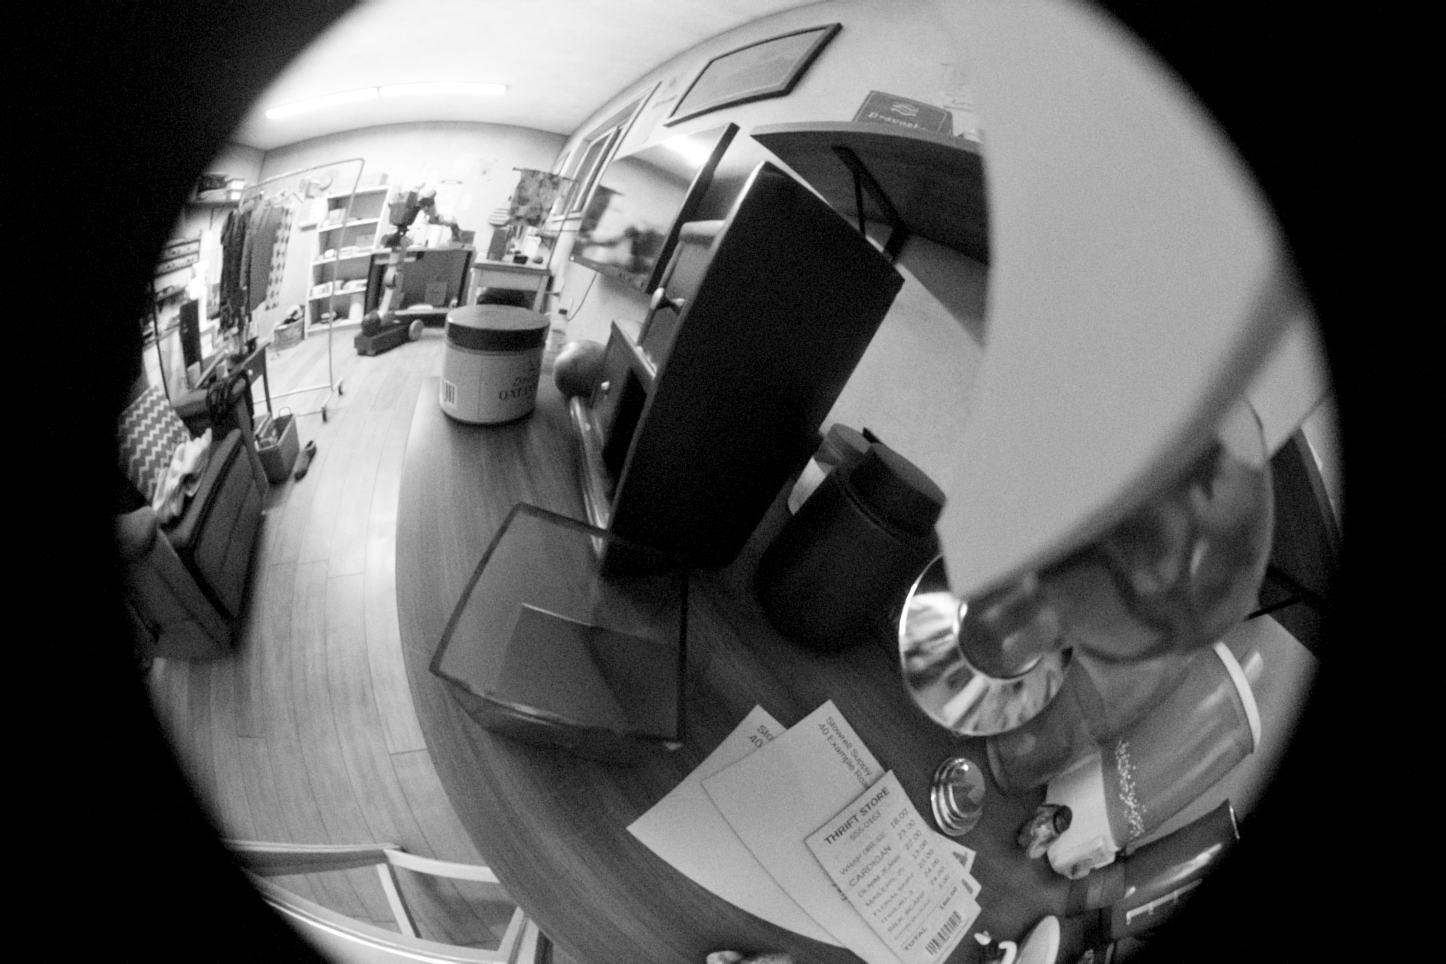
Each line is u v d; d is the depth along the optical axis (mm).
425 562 138
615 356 265
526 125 1337
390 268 1199
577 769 103
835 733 165
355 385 1117
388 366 1430
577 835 75
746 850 92
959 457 340
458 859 200
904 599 237
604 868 65
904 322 361
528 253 2144
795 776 135
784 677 192
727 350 134
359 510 740
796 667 202
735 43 339
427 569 136
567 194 1656
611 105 1041
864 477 181
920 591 78
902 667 70
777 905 64
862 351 166
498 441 248
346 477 768
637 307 797
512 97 722
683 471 170
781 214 98
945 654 62
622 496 163
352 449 868
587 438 276
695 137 415
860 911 56
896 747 166
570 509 230
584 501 230
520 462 242
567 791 91
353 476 800
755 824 106
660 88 656
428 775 351
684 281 166
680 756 128
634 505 170
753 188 87
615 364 261
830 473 201
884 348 389
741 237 100
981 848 84
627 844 80
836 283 130
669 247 519
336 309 1219
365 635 496
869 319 152
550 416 314
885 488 168
